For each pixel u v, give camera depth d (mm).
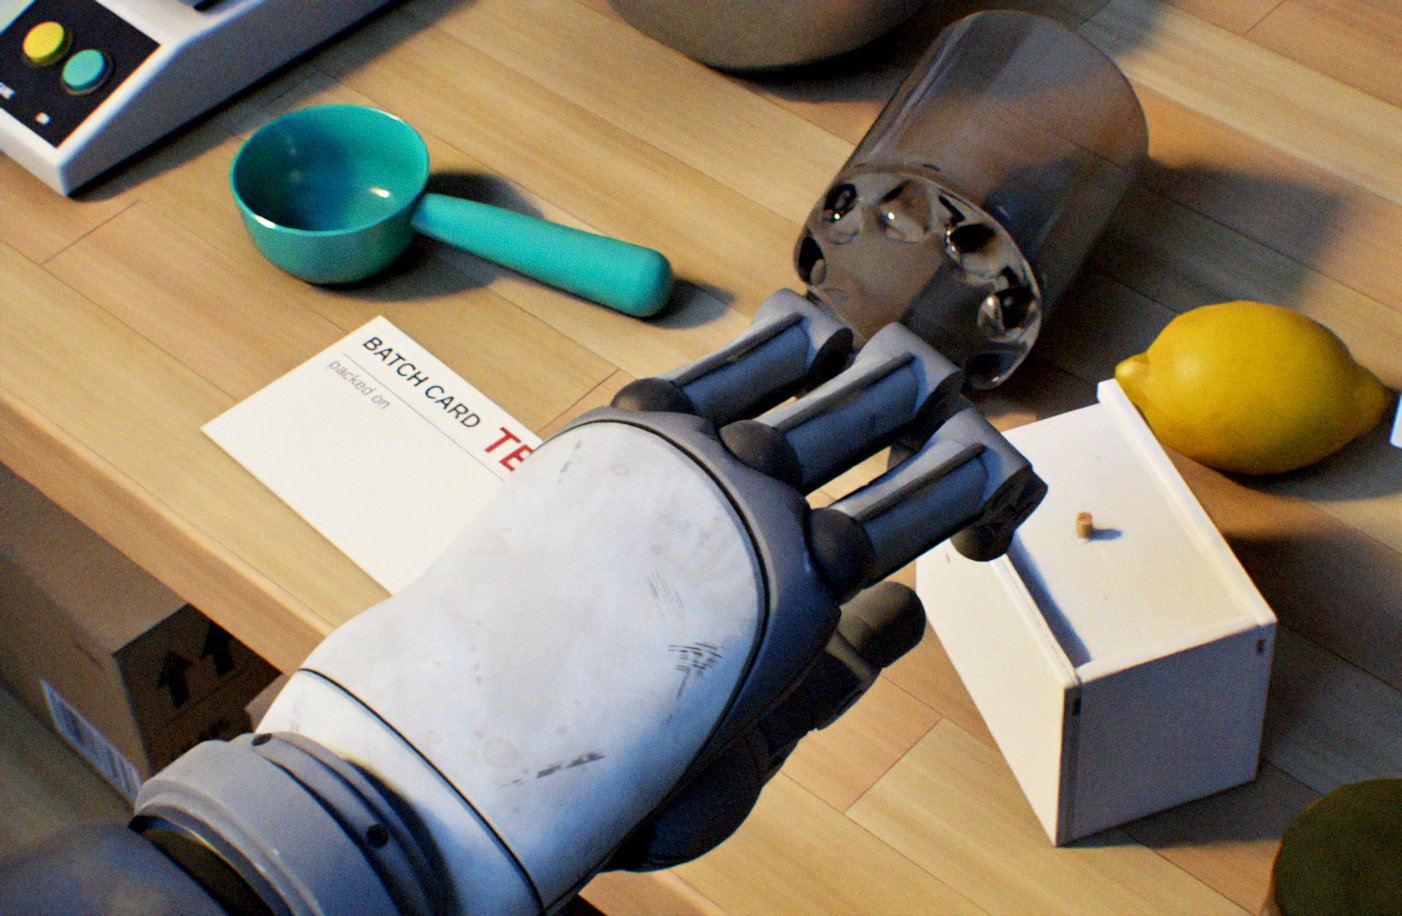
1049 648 676
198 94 936
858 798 726
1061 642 687
